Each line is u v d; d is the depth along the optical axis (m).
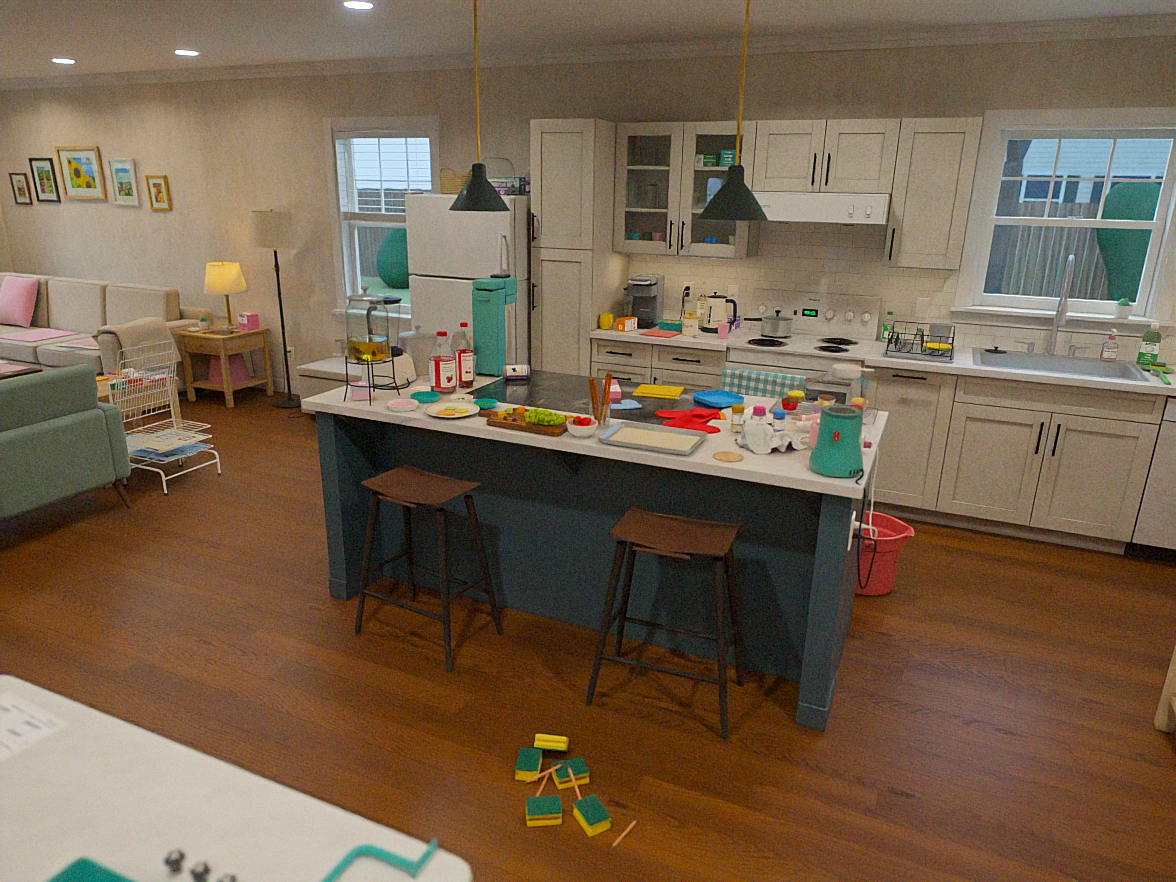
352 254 6.363
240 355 6.600
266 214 5.980
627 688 2.942
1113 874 2.175
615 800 2.405
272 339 6.854
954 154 4.129
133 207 7.109
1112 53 3.986
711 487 2.925
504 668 3.050
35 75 6.964
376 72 5.720
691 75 4.843
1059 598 3.653
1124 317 4.215
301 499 4.626
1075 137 4.242
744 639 3.041
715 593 2.601
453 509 3.456
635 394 3.414
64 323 7.184
